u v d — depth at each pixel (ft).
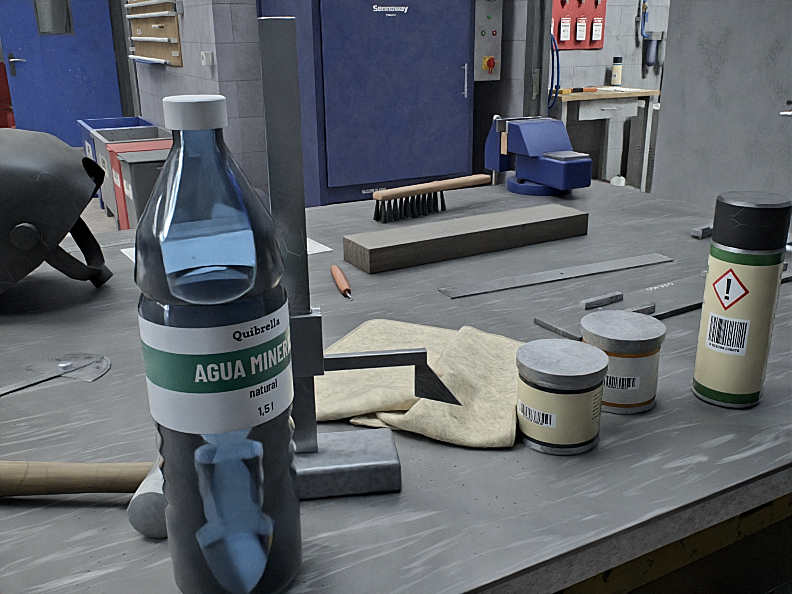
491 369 2.707
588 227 4.648
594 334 2.375
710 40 9.532
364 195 12.891
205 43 14.170
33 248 3.196
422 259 3.940
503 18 13.621
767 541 2.944
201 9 14.031
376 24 12.051
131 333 3.097
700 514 2.117
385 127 12.638
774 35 8.569
